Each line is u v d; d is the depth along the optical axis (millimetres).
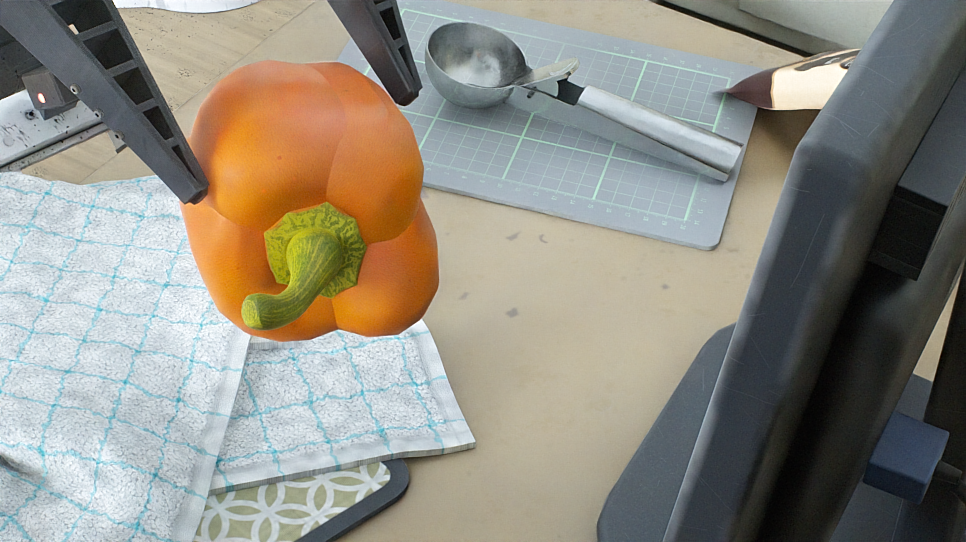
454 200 972
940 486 741
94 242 896
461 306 909
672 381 879
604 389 871
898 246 534
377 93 534
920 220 526
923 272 553
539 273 932
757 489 533
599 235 959
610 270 938
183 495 780
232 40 1405
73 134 1137
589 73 1067
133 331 845
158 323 853
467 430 838
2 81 1112
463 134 1013
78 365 819
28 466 785
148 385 820
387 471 815
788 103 1009
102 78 493
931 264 556
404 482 811
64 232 897
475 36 1044
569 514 809
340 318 524
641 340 899
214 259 511
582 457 836
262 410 831
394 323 523
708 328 910
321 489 804
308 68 540
